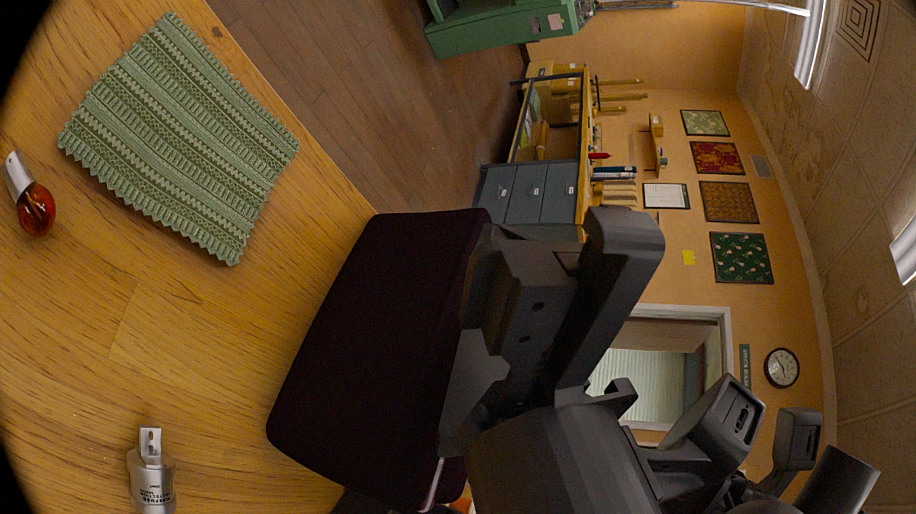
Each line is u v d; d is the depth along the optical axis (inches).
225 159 6.34
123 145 3.89
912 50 18.14
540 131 142.99
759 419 4.02
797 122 82.86
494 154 121.24
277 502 7.53
